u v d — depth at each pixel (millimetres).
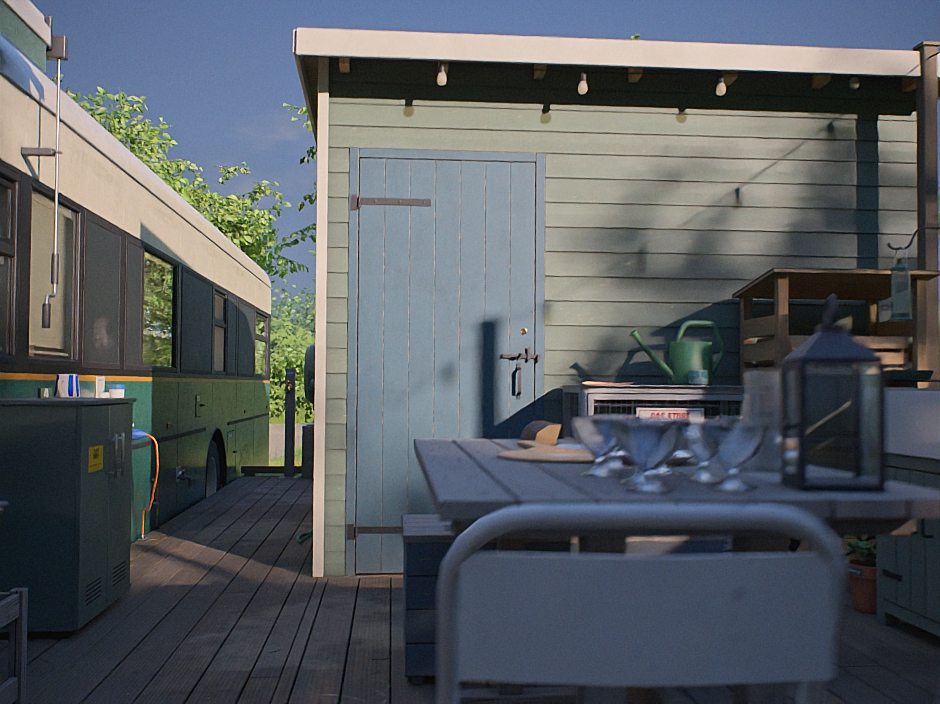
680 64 4395
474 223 4546
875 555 3812
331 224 4496
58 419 3330
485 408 4526
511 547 2631
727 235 4655
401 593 4092
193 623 3558
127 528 3927
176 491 6538
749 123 4678
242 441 9434
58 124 3772
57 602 3313
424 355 4509
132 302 5380
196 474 7208
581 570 895
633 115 4632
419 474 4492
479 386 4527
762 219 4669
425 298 4517
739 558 903
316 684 2844
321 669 2994
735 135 4666
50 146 4073
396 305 4504
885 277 4213
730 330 4644
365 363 4484
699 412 4154
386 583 4294
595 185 4606
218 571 4542
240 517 6372
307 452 9060
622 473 1749
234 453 8957
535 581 899
